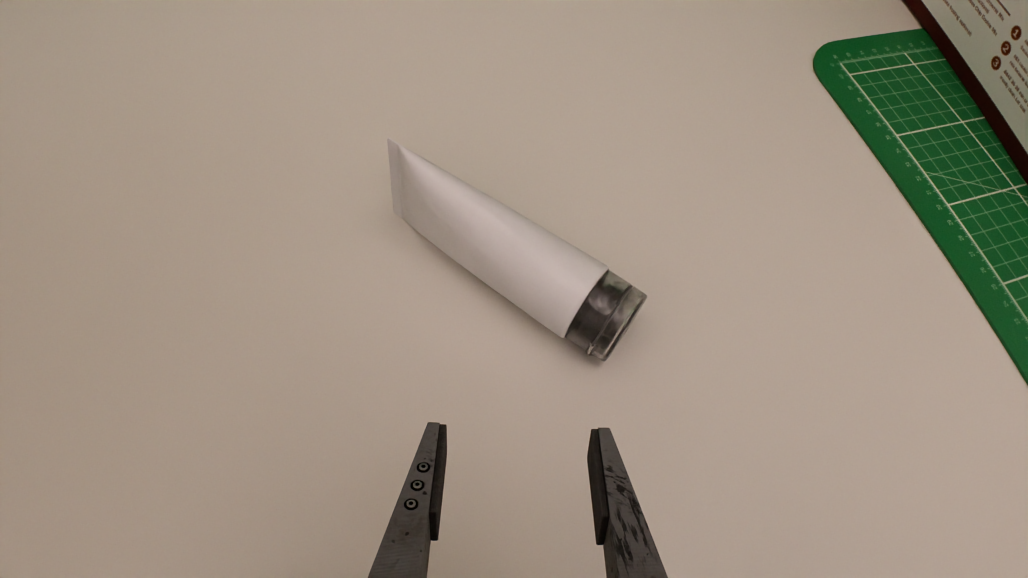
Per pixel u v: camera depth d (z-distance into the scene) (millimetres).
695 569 245
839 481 262
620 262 316
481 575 243
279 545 247
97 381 280
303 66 385
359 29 402
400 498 175
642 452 269
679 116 367
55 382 279
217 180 339
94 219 326
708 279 312
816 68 388
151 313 298
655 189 340
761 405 279
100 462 261
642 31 405
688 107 371
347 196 335
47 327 293
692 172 346
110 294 303
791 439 272
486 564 245
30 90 376
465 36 399
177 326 295
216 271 310
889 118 368
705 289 309
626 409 278
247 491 257
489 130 359
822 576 242
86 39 400
